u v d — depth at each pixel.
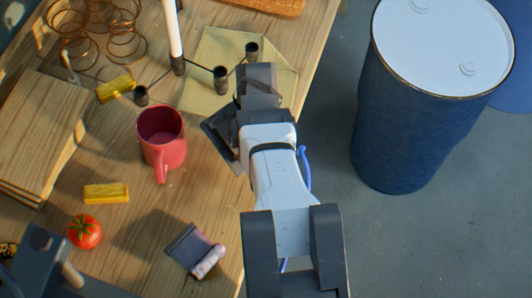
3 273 0.481
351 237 1.803
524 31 1.983
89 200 0.863
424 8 1.577
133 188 0.916
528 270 1.854
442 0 1.638
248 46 1.128
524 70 2.095
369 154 1.795
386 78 1.481
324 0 1.313
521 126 2.264
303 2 1.221
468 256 1.846
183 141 0.939
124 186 0.894
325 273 0.483
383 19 1.545
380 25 1.531
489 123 2.239
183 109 1.042
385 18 1.548
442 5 1.625
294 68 1.169
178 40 1.004
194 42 1.150
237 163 0.850
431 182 2.007
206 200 0.938
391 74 1.430
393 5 1.586
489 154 2.142
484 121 2.240
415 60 1.474
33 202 0.825
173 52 1.022
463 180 2.042
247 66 0.750
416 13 1.583
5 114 0.877
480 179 2.060
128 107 1.015
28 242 0.613
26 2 1.005
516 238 1.928
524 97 2.210
